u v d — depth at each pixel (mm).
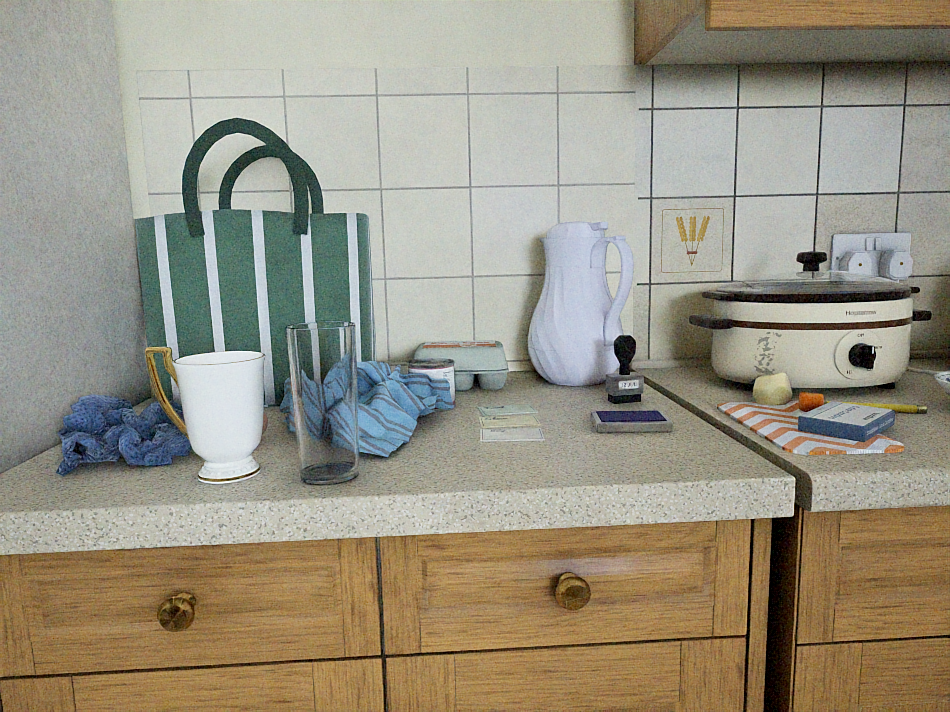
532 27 1110
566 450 713
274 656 653
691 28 942
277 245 924
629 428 775
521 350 1183
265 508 588
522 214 1147
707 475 624
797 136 1153
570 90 1120
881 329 912
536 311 1063
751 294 944
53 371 837
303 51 1096
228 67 1093
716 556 664
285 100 1097
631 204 1155
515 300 1169
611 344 1015
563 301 1023
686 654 678
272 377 950
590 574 661
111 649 642
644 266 1173
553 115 1125
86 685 647
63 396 858
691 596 675
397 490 606
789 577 665
